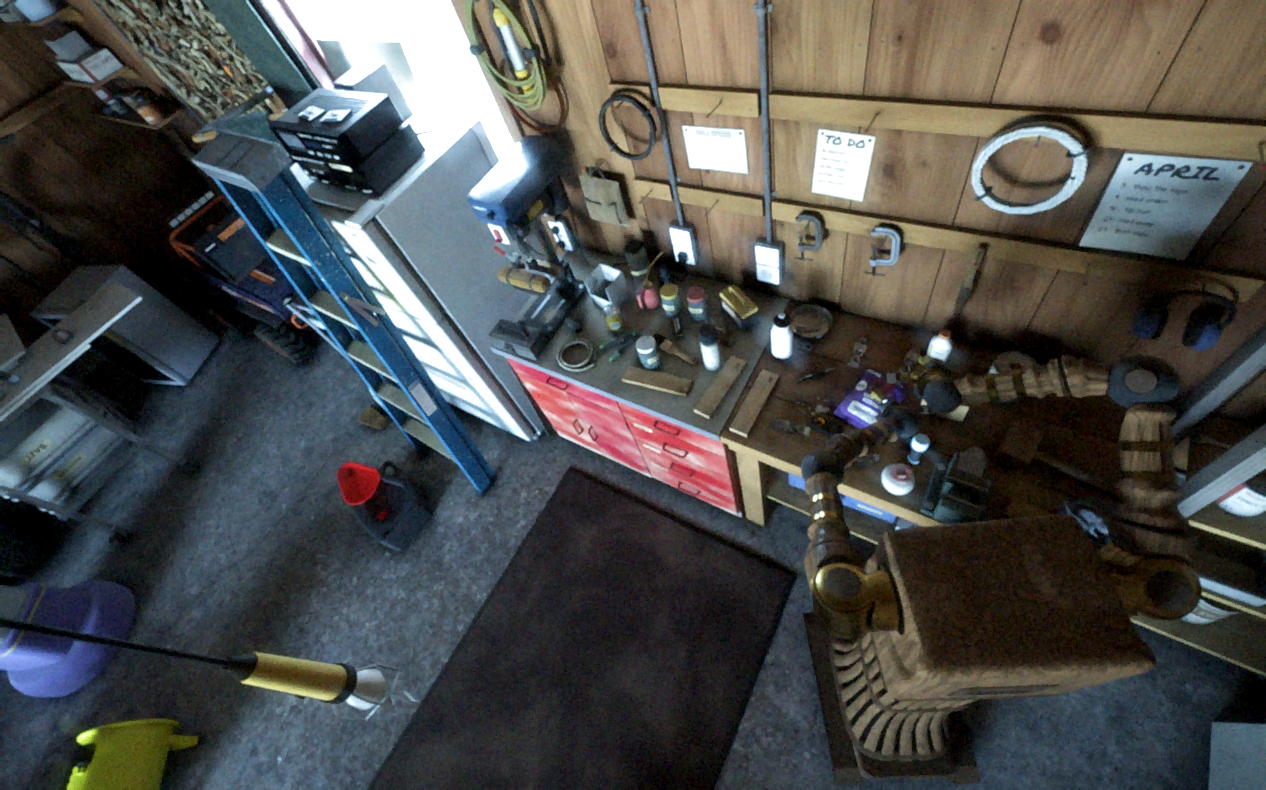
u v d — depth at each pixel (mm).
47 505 3059
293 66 2284
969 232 1494
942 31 1180
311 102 1994
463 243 2223
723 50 1467
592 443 2779
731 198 1833
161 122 3648
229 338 4426
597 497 2821
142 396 4254
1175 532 861
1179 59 1023
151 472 3733
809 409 1810
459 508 2986
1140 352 1528
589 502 2815
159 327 3997
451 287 2238
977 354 1781
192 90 3358
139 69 3673
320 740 2457
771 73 1449
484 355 2523
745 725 2115
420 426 2993
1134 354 1543
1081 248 1379
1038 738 1895
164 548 3318
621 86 1706
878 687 1412
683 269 2310
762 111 1526
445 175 2054
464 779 2230
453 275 2228
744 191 1809
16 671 2843
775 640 2258
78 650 2838
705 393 1921
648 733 2171
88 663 2866
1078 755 1847
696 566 2501
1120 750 1830
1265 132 1024
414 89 2372
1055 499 1480
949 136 1341
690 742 2121
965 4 1123
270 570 3045
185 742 2503
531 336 2198
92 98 4126
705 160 1787
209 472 3601
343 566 2949
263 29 2175
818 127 1499
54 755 2717
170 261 4420
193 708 2686
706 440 1978
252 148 1746
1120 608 822
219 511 3384
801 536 2473
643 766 2113
